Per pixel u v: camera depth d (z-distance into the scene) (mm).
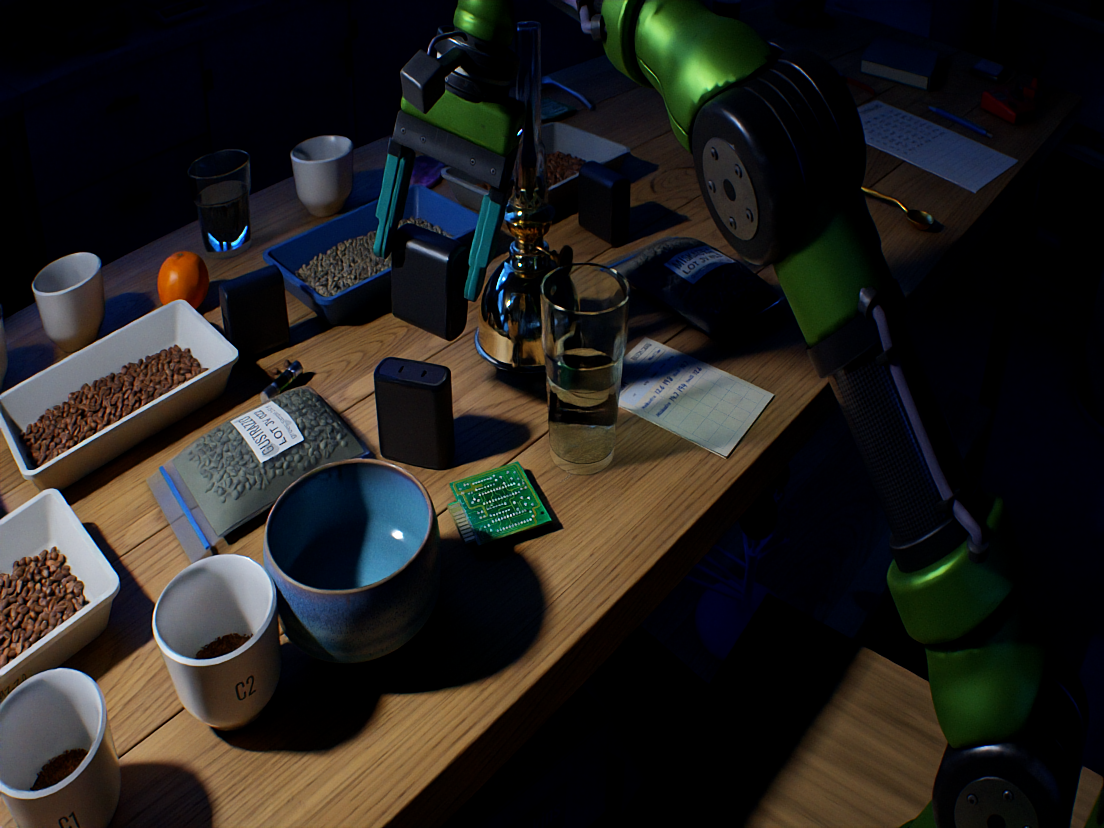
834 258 438
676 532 708
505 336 863
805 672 833
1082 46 2810
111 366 855
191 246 1089
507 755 598
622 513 724
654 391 848
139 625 622
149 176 2173
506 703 585
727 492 748
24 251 2187
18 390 786
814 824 711
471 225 1050
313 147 1158
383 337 920
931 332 2948
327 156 1169
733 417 819
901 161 1330
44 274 899
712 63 455
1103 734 1700
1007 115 1524
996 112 1543
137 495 731
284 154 2486
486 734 570
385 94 2701
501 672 604
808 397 846
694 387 853
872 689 814
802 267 446
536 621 639
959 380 2730
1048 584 2050
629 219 1071
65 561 659
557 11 3167
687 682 1145
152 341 886
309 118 2514
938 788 466
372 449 783
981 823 452
